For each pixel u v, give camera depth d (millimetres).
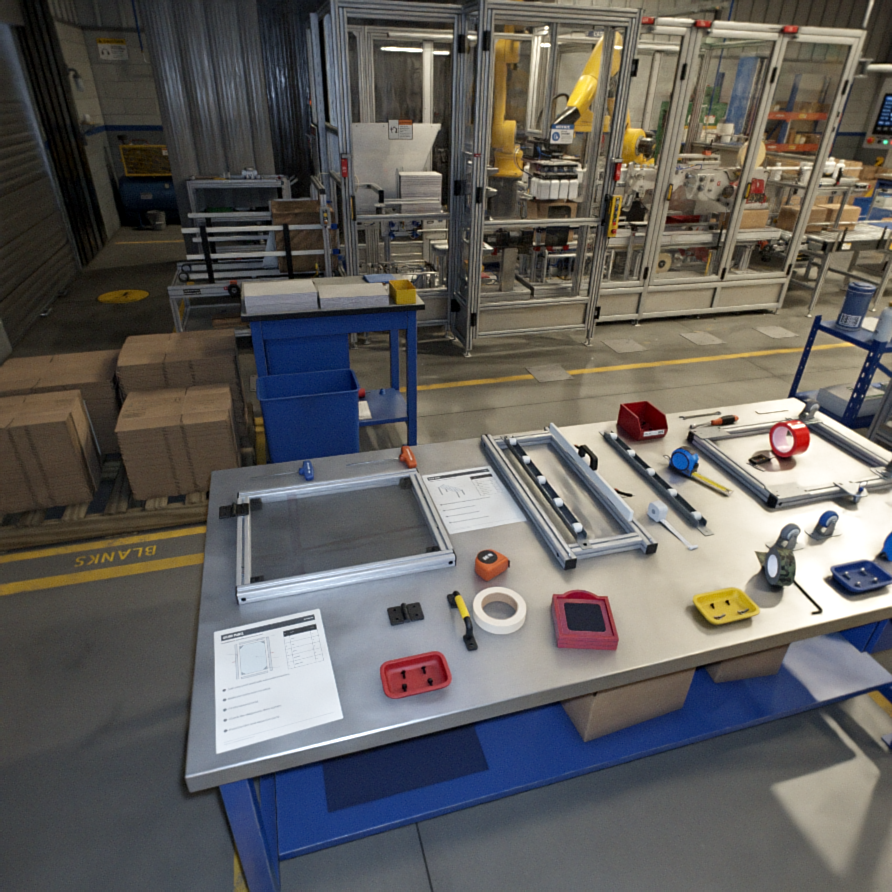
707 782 1854
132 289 6131
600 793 1817
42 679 2119
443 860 1650
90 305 5666
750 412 2178
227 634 1244
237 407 3235
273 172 7024
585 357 4822
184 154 6692
